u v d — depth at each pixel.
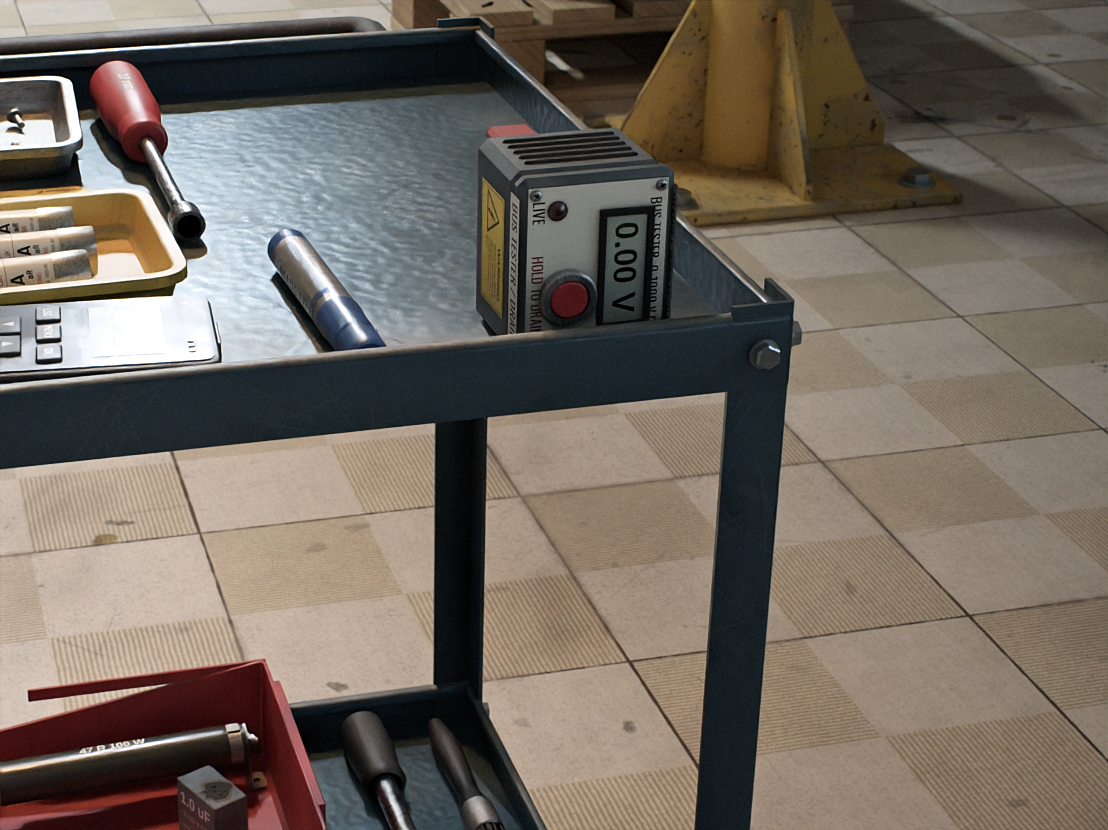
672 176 0.851
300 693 1.720
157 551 1.932
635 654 1.774
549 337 0.825
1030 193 2.817
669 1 3.156
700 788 0.937
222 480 2.060
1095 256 2.608
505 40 3.115
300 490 2.042
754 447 0.869
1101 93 3.228
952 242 2.651
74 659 1.766
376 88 1.225
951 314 2.441
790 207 2.718
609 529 1.972
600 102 3.182
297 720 1.413
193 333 0.840
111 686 1.352
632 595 1.862
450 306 0.929
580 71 3.252
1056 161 2.937
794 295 2.492
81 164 1.102
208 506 2.012
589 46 3.461
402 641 1.792
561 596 1.861
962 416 2.194
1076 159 2.945
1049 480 2.063
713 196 2.750
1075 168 2.910
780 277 2.544
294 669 1.752
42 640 1.793
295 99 1.206
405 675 1.744
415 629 1.810
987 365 2.311
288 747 1.300
